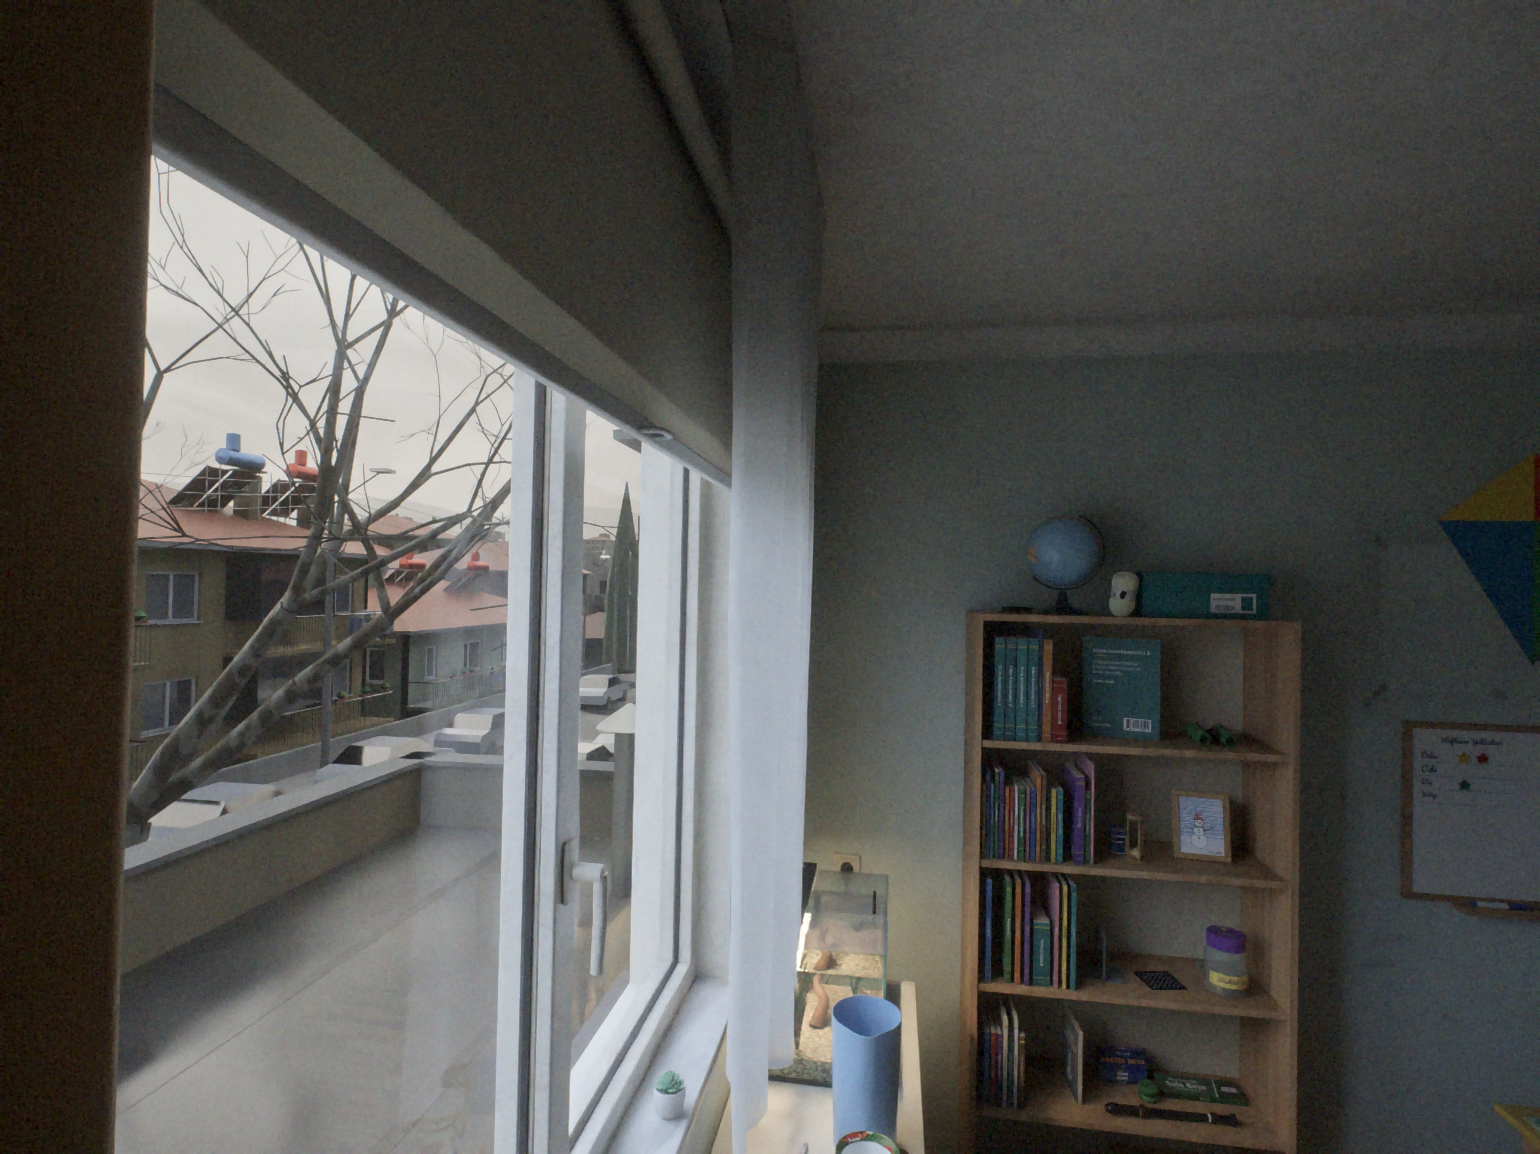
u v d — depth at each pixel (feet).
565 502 2.940
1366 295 6.751
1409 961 7.210
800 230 3.985
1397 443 7.303
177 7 1.094
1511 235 5.586
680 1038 4.648
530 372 2.148
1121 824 7.547
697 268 4.018
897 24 3.614
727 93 4.059
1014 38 3.690
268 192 1.223
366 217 1.491
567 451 2.948
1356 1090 7.258
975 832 6.854
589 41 2.586
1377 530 7.316
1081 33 3.648
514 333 2.020
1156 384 7.639
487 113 1.922
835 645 8.073
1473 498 7.160
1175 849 7.021
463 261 1.827
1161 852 7.162
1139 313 7.296
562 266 2.367
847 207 5.368
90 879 0.528
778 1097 5.180
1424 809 7.179
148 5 0.539
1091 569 7.023
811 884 6.318
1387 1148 7.210
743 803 3.427
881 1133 4.588
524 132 2.122
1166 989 6.809
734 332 3.463
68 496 0.508
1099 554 7.034
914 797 7.923
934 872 7.879
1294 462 7.436
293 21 1.303
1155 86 4.020
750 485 3.770
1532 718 7.093
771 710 3.553
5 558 0.488
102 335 0.520
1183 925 7.446
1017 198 5.198
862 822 7.998
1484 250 5.834
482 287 1.913
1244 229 5.575
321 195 1.374
